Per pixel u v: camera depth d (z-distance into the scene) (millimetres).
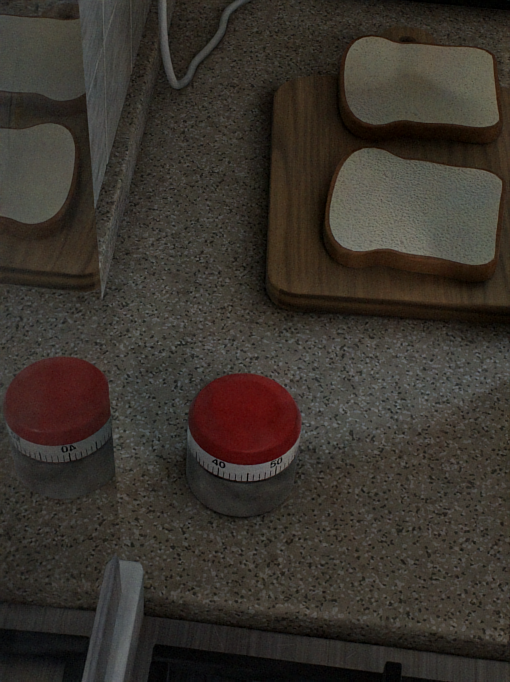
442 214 930
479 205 937
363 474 821
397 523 798
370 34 1119
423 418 851
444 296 897
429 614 758
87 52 809
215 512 800
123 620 707
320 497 809
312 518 799
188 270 932
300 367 876
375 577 773
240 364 877
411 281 905
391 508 805
